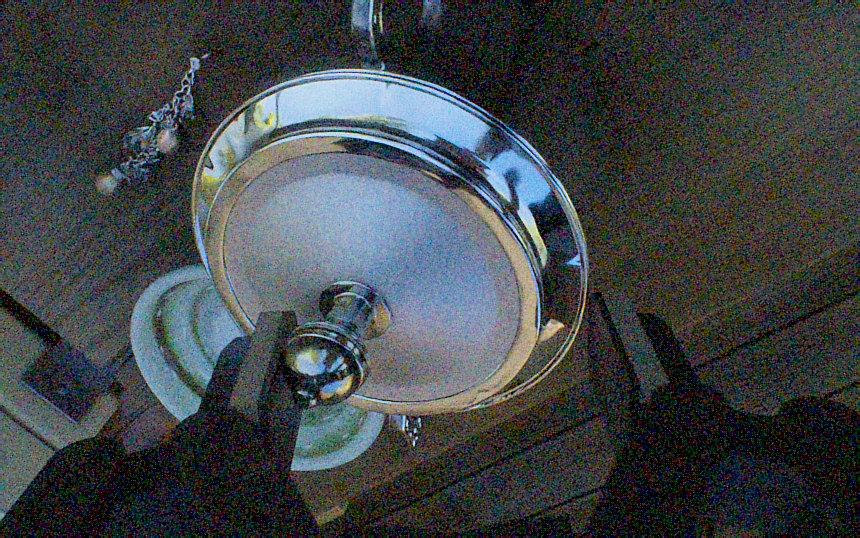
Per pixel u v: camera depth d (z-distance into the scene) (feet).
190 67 0.859
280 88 0.547
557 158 0.556
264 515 0.370
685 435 0.424
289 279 0.581
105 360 1.174
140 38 0.855
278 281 0.590
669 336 0.541
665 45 0.714
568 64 0.651
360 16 0.509
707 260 0.821
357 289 0.555
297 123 0.546
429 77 0.534
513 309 0.562
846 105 0.702
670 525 0.346
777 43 0.689
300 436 1.076
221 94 0.867
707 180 0.774
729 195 0.776
